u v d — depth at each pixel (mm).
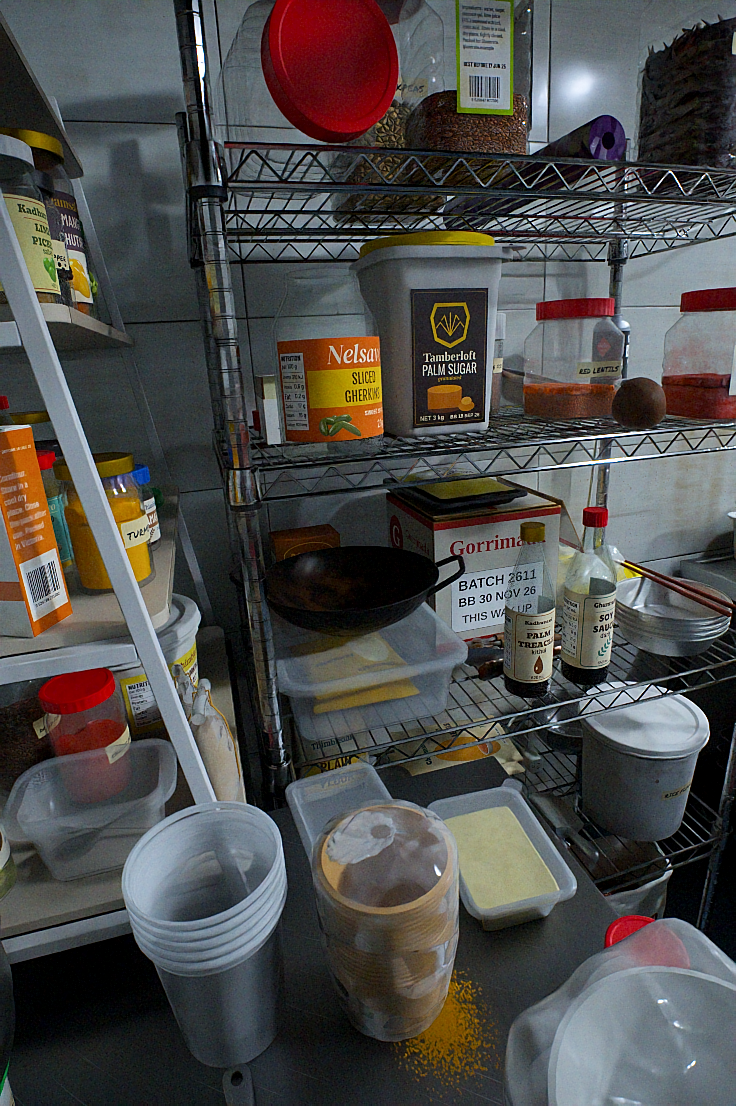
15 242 350
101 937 507
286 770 746
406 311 744
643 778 1016
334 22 504
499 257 740
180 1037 478
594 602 837
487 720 816
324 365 623
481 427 829
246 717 1269
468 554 968
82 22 848
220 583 1166
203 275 937
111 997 511
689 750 986
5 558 411
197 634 1030
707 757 1734
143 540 512
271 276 1029
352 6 506
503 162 605
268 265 1022
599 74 1088
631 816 1054
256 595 670
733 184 687
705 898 1135
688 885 1557
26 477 420
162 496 880
